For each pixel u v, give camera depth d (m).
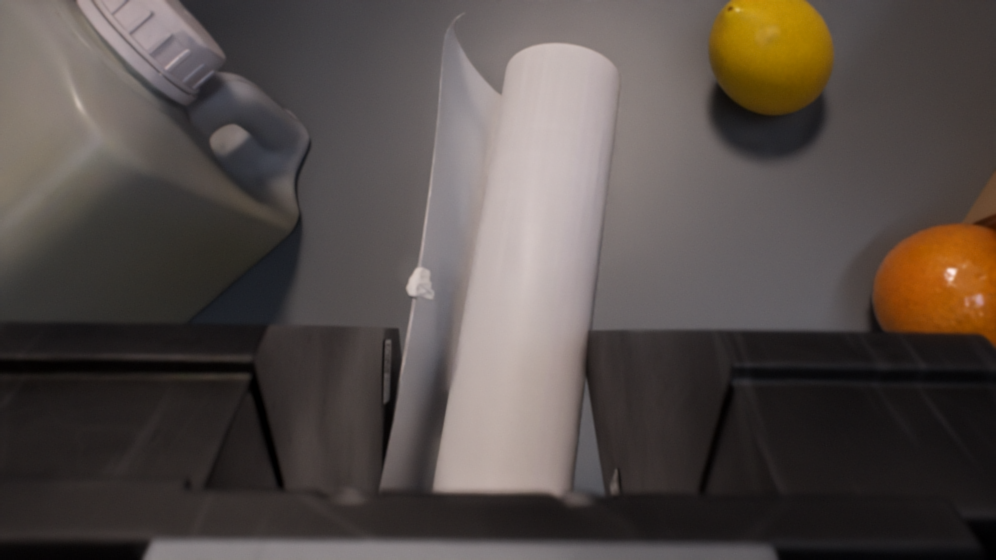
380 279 0.433
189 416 0.058
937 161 0.397
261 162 0.431
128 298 0.351
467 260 0.182
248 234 0.382
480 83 0.191
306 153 0.453
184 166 0.317
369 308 0.431
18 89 0.275
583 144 0.163
